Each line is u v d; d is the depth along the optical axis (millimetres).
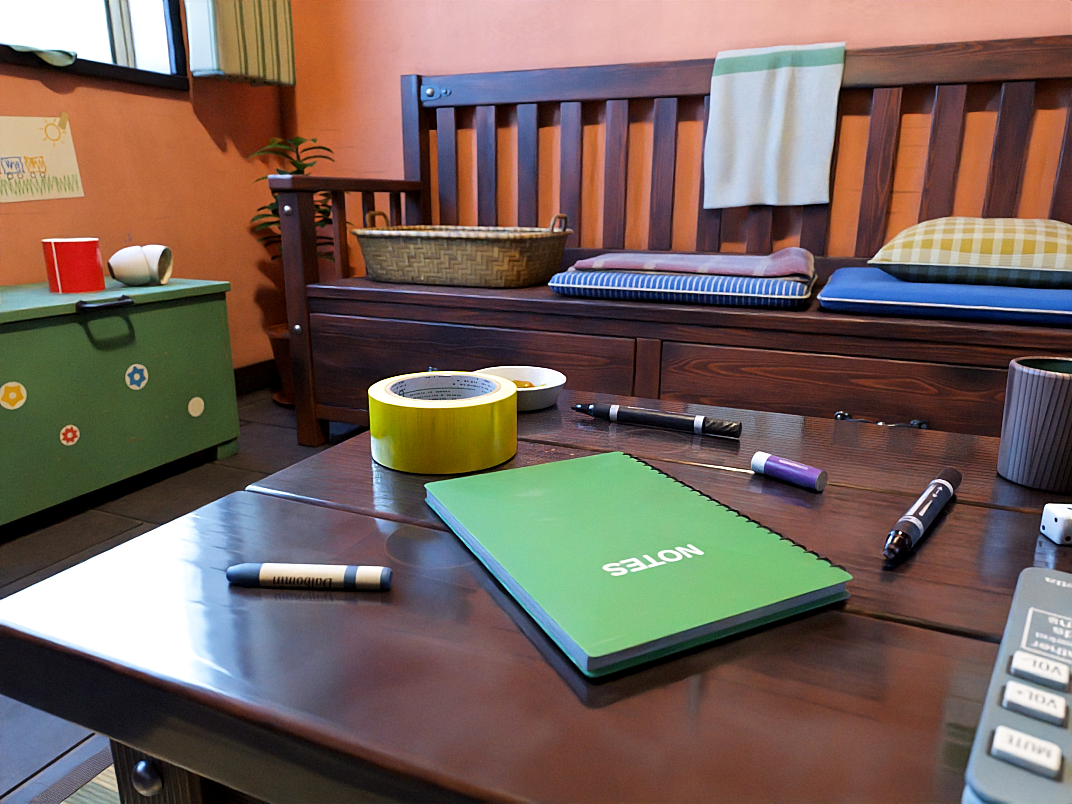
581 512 416
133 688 297
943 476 468
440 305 1637
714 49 1850
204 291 1660
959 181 1713
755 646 313
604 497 437
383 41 2198
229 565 379
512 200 2158
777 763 248
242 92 2243
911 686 288
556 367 1564
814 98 1726
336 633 321
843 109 1771
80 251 1492
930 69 1635
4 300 1396
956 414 1285
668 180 1920
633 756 251
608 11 1927
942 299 1288
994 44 1579
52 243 1472
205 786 354
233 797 363
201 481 1653
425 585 361
